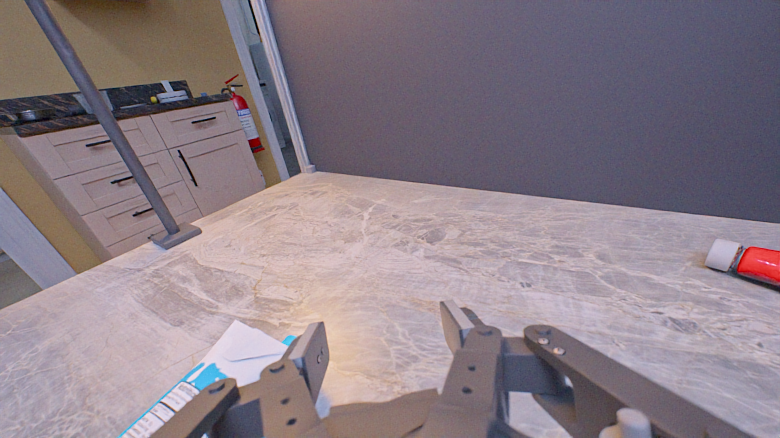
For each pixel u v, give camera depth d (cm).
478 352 8.1
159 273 40.1
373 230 42.9
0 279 191.5
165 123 135.9
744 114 29.9
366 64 50.9
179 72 172.5
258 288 34.3
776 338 21.2
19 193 128.3
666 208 37.3
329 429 6.9
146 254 45.5
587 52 34.2
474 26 39.2
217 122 156.6
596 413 7.1
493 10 37.2
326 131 64.5
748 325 22.3
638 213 37.9
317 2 50.3
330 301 30.7
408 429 6.5
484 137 45.8
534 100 39.6
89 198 117.8
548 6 34.1
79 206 115.7
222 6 186.1
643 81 32.8
